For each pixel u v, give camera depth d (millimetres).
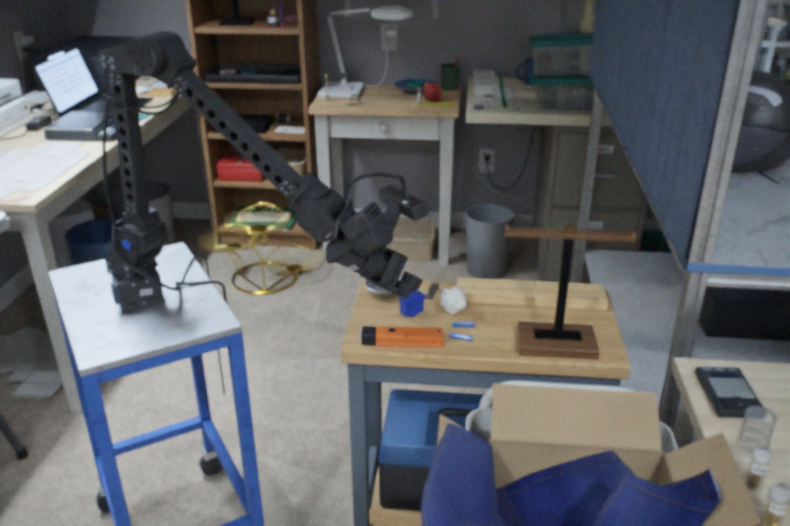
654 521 1008
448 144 3035
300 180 1292
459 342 1397
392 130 3049
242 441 1633
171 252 1802
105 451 1475
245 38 3299
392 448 1528
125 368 1425
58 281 1677
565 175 2887
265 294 3082
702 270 1364
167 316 1543
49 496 2089
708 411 1215
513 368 1351
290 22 3137
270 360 2665
